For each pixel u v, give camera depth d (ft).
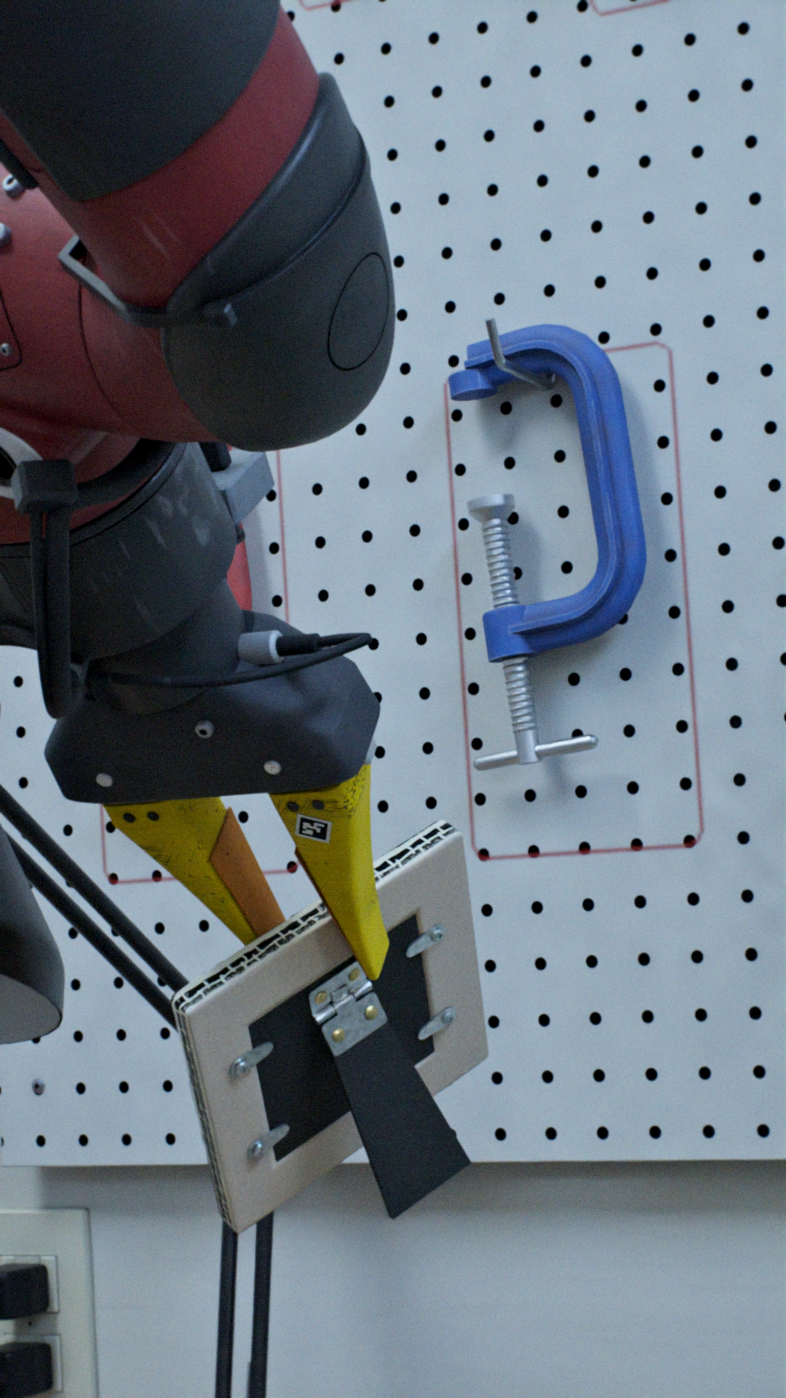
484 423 4.181
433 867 3.412
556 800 4.107
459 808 4.180
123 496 2.794
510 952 4.133
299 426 2.462
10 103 2.112
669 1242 4.090
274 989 3.325
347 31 4.312
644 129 4.076
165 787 3.126
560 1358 4.164
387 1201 3.455
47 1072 4.508
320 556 4.305
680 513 4.029
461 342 4.203
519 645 4.050
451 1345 4.248
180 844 3.235
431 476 4.220
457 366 4.205
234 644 3.020
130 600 2.862
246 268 2.269
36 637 2.665
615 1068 4.050
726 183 4.014
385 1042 3.443
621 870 4.055
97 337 2.436
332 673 3.066
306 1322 4.366
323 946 3.346
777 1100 3.934
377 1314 4.309
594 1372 4.138
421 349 4.235
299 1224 4.377
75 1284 4.546
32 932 3.283
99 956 4.469
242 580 4.292
